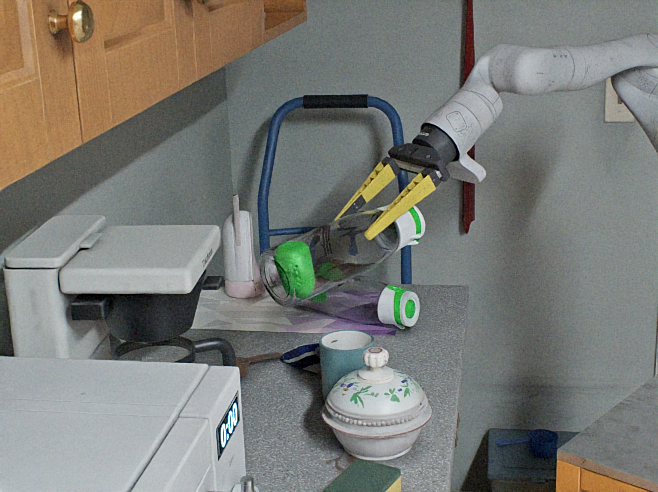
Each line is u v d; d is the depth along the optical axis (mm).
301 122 2629
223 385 1005
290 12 1917
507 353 2726
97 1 954
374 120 2599
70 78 898
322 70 2582
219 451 975
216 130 2548
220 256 2604
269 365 1720
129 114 1040
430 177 1453
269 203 2707
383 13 2518
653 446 1528
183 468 867
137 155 2004
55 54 867
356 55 2558
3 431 925
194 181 2375
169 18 1170
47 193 1612
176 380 1015
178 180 2258
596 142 2529
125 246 1318
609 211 2574
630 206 2562
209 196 2497
